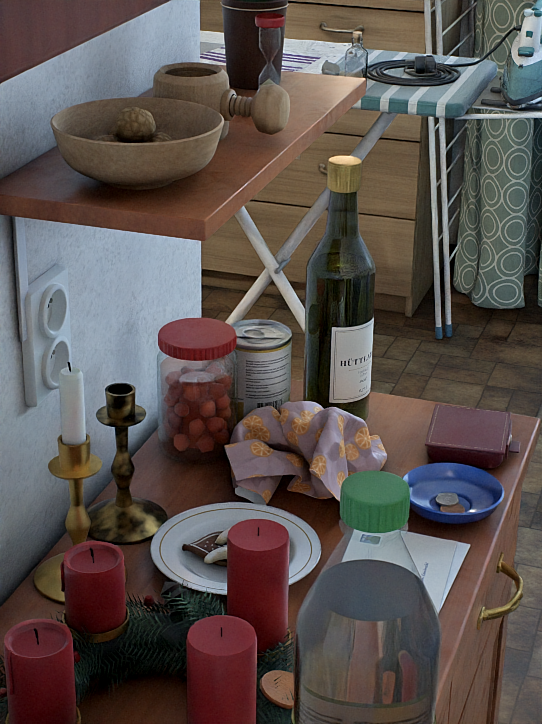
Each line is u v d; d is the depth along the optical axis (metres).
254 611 1.132
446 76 2.661
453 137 4.163
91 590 1.153
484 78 2.678
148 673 1.208
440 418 1.593
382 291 3.920
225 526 1.412
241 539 1.124
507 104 2.526
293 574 1.326
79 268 1.408
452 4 3.852
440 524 1.439
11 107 1.230
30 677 1.026
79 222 1.174
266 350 1.559
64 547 1.391
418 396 3.504
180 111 1.266
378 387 3.546
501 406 3.461
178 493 1.487
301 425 1.463
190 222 1.142
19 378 1.319
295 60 2.760
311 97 1.479
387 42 3.643
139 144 1.146
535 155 3.875
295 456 1.488
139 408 1.394
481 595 1.363
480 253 3.856
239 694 1.006
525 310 3.996
